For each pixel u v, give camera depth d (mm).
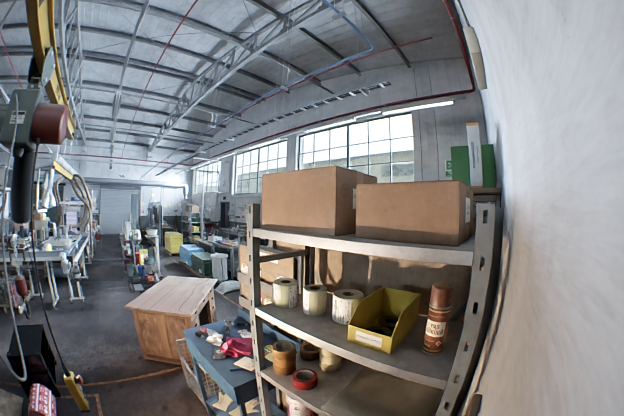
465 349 697
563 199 101
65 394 727
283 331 1451
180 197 13928
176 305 2133
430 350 554
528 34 100
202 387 1320
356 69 6180
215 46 5108
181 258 6592
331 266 1209
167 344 1979
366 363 571
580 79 50
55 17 1560
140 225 11795
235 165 10763
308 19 3293
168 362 1961
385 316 791
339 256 1178
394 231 608
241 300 1598
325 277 1232
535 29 82
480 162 852
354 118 5017
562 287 88
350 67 5879
